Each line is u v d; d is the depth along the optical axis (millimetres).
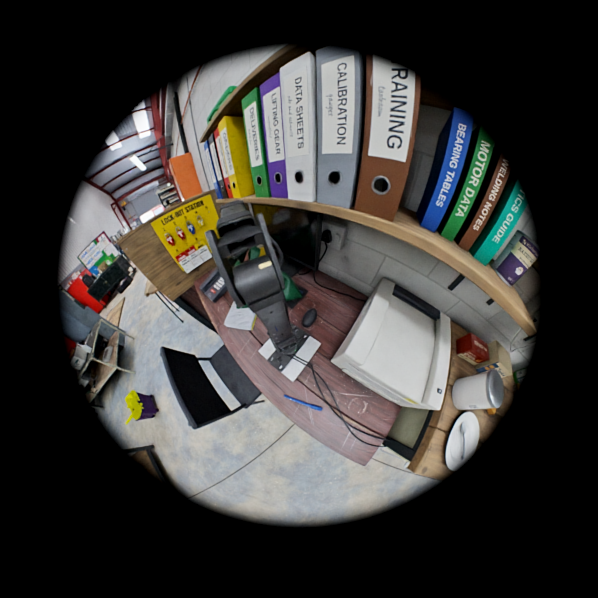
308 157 167
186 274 709
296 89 64
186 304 839
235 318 554
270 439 564
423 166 170
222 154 287
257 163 242
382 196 148
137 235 337
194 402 254
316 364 423
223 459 358
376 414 268
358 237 491
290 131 140
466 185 65
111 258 1392
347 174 156
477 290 202
